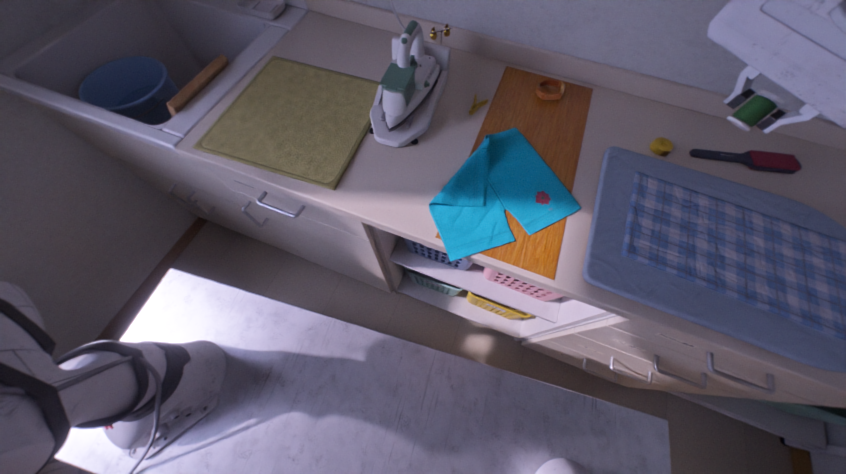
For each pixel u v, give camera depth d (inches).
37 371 12.76
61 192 37.81
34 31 31.50
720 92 27.08
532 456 22.36
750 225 21.95
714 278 20.08
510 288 36.09
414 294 51.00
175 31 40.20
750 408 42.09
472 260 22.26
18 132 32.81
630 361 32.87
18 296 14.14
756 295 19.62
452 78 30.07
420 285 51.71
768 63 11.48
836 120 10.75
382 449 22.37
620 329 25.46
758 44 11.45
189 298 26.97
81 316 44.60
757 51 11.57
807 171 25.76
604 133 27.22
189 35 39.92
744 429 45.87
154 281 53.35
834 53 10.08
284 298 53.23
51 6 32.01
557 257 21.77
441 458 22.20
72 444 22.13
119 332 50.21
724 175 25.40
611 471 22.06
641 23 24.90
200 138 25.79
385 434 22.78
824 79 10.50
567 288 20.81
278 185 24.08
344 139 26.11
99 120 26.81
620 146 26.58
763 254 20.95
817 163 26.17
